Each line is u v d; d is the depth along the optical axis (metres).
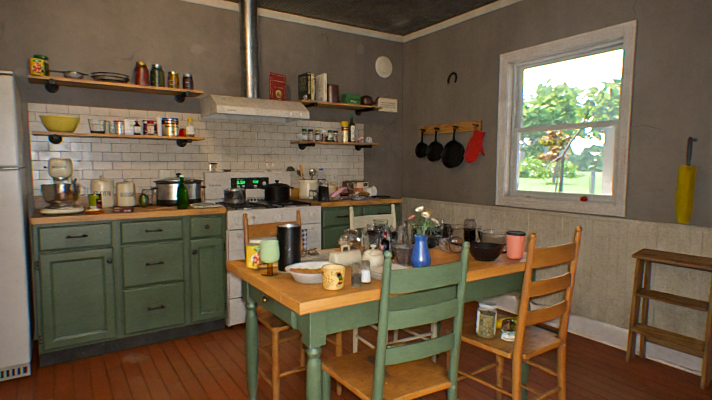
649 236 2.902
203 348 3.054
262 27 3.967
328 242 3.757
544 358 2.906
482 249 2.149
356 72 4.522
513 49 3.673
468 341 2.044
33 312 3.084
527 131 3.675
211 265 3.251
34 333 3.238
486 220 3.980
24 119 3.121
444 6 3.891
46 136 3.190
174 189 3.341
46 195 2.809
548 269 3.500
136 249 2.971
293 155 4.210
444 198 4.400
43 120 3.026
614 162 3.123
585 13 3.179
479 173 4.021
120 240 2.935
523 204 3.640
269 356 2.263
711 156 2.620
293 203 3.644
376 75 4.655
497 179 3.838
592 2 3.137
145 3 3.465
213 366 2.785
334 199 3.848
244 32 3.710
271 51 4.026
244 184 3.898
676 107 2.750
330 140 4.221
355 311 1.731
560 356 2.060
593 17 3.134
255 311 2.202
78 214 2.835
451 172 4.305
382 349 1.462
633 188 2.966
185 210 3.109
